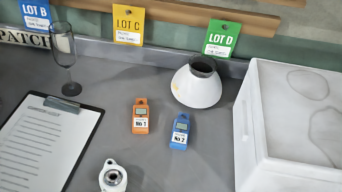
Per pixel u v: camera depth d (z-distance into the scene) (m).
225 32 0.785
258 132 0.576
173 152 0.733
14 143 0.695
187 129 0.760
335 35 0.823
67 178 0.654
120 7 0.761
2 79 0.831
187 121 0.778
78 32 0.906
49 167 0.665
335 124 0.603
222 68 0.917
